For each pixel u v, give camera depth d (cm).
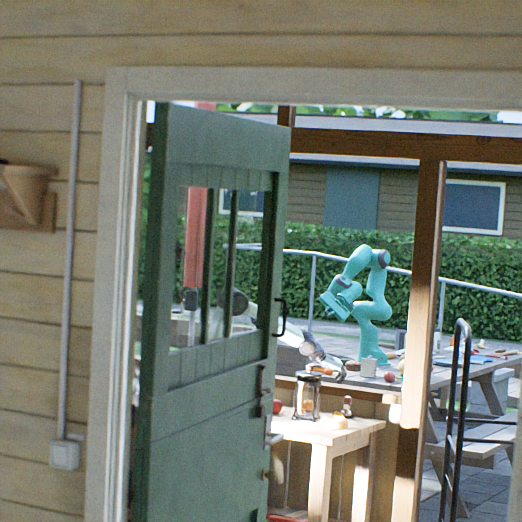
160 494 312.5
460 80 248.9
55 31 295.2
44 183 298.4
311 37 264.6
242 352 366.9
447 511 724.6
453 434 966.3
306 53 265.4
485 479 814.5
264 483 394.2
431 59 252.7
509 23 244.5
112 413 296.7
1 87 304.1
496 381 979.8
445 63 251.4
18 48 300.7
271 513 528.1
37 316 304.7
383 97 257.8
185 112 302.5
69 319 300.3
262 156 360.3
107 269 292.3
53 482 307.0
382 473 530.6
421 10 252.7
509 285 1368.3
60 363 300.6
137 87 284.2
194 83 277.2
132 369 301.0
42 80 298.1
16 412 310.8
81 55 292.2
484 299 1383.6
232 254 351.2
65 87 295.1
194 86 277.3
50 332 303.3
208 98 278.7
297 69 265.3
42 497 309.0
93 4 289.5
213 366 344.9
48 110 298.0
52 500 307.6
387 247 1435.8
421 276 511.0
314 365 726.2
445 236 1403.8
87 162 294.0
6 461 313.4
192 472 332.5
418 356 514.7
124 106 286.3
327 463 483.5
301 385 501.3
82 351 299.3
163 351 305.2
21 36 300.4
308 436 482.4
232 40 273.3
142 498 305.7
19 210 297.0
